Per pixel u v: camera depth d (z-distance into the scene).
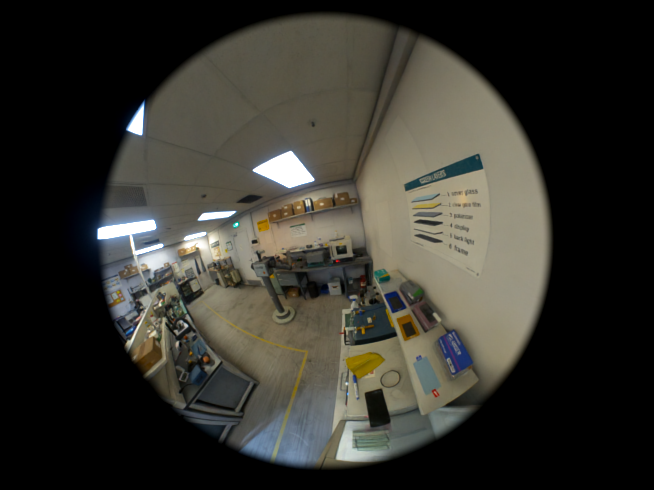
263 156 0.826
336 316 1.792
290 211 2.370
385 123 0.399
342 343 0.649
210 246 3.562
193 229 1.683
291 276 2.321
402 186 0.610
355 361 0.291
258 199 2.225
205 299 2.024
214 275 3.568
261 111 0.263
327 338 1.311
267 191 1.950
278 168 1.201
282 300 2.498
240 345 0.922
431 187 0.324
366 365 0.250
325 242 2.465
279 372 0.623
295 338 1.339
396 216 0.834
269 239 2.887
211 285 3.175
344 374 0.344
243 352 0.794
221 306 1.933
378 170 0.926
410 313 0.407
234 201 1.703
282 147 0.794
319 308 2.098
